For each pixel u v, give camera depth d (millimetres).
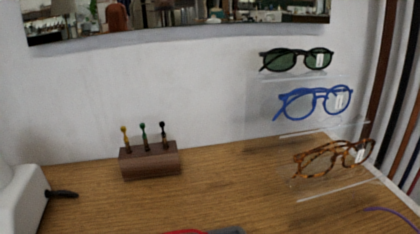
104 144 452
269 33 415
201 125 475
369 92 525
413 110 529
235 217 324
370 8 424
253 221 316
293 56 361
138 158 382
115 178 407
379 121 580
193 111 458
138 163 386
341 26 432
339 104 340
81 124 424
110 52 378
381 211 301
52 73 371
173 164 401
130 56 388
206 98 451
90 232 301
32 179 305
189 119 464
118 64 390
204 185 387
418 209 290
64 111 406
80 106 408
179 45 396
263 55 353
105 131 440
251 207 339
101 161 453
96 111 419
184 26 383
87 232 301
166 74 415
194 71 422
